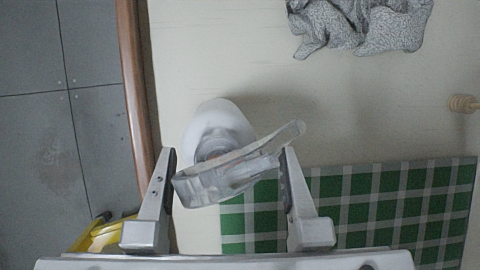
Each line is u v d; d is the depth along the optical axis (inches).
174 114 11.54
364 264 4.04
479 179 13.64
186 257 4.42
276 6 11.17
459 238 14.08
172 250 12.60
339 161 12.62
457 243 14.12
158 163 5.39
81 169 46.36
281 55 11.55
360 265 4.03
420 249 13.89
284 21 11.31
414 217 13.48
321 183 12.56
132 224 4.39
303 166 12.49
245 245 12.75
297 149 12.32
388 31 9.99
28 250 48.00
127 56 10.06
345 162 12.66
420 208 13.43
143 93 10.86
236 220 12.48
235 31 11.20
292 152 5.75
